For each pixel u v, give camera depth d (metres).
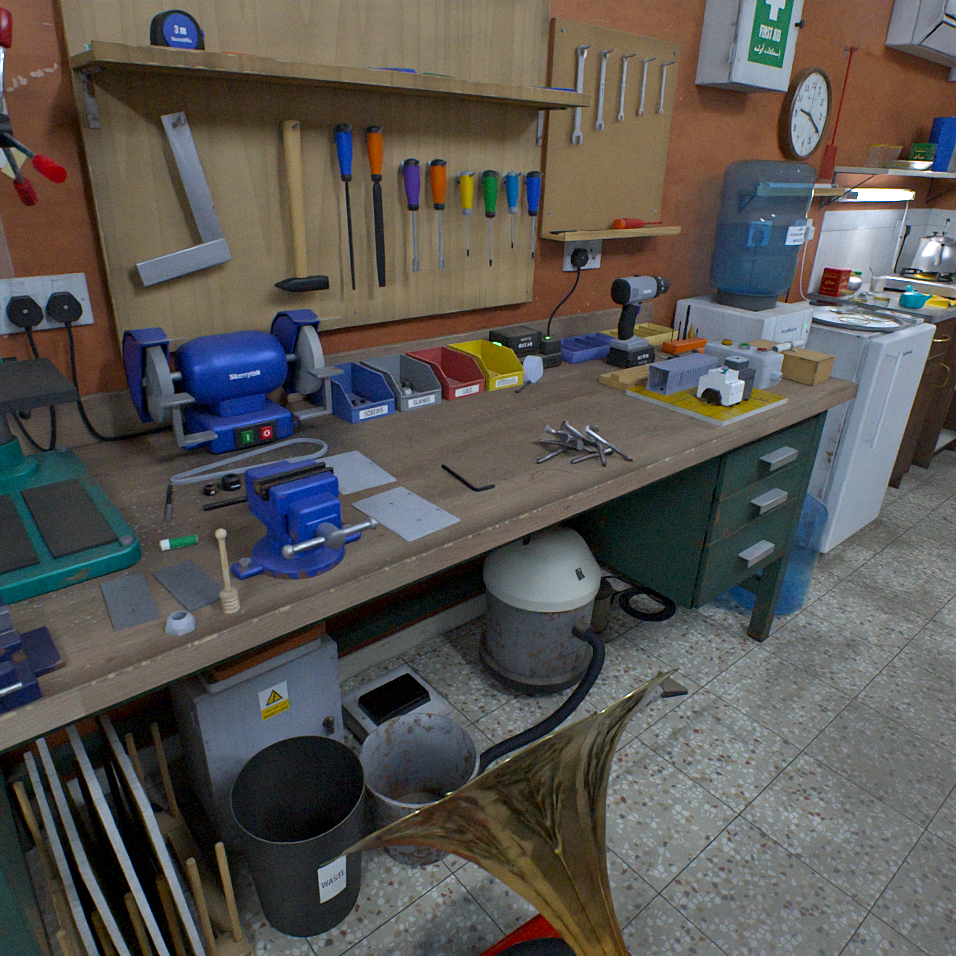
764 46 1.965
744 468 1.636
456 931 1.312
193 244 1.253
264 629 0.831
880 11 2.532
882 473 2.674
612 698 1.902
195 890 1.128
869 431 2.409
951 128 2.944
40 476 1.078
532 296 1.890
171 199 1.203
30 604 0.825
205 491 1.094
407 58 1.390
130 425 1.301
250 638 0.823
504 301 1.791
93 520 0.947
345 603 0.901
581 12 1.662
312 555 0.912
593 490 1.175
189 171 1.180
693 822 1.549
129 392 1.279
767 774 1.678
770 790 1.634
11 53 1.015
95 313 1.215
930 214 3.492
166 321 1.270
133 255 1.196
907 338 2.338
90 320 1.206
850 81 2.563
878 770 1.696
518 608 1.759
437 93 1.349
